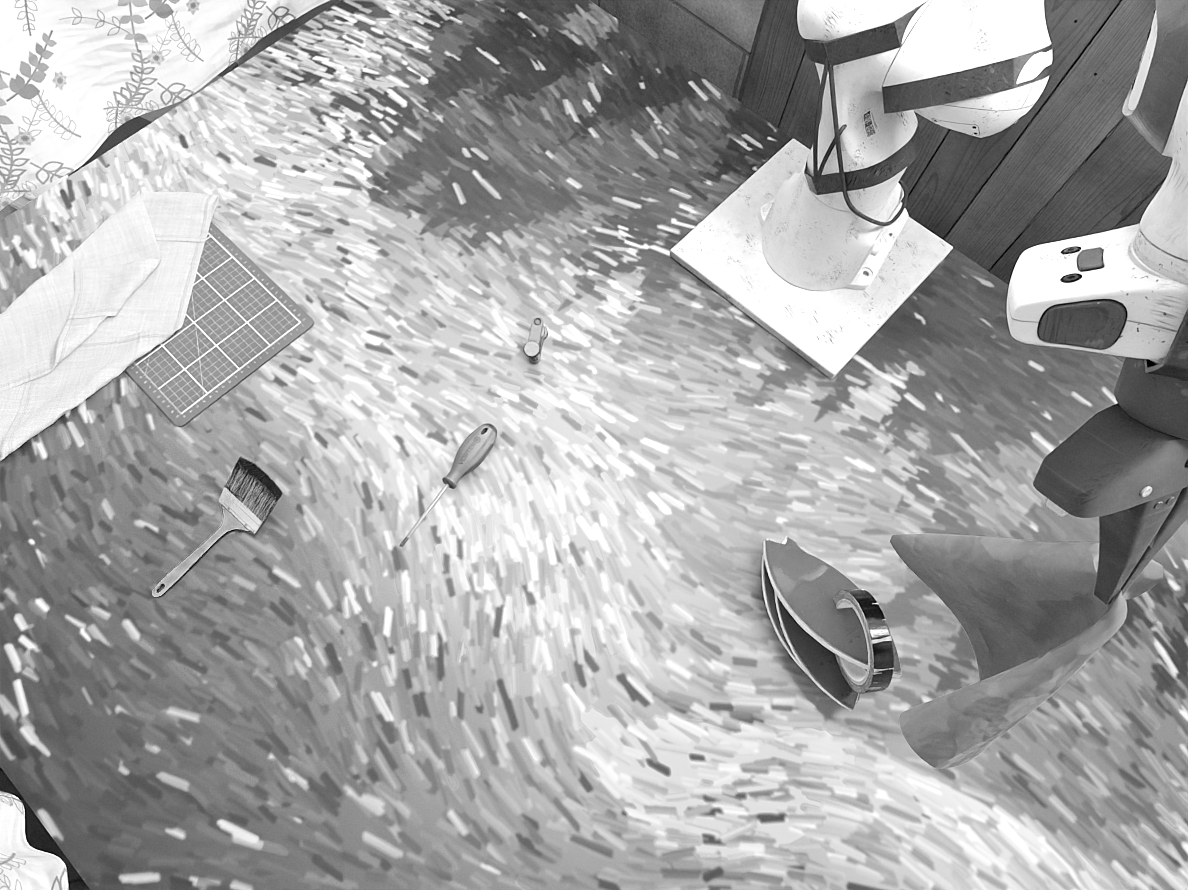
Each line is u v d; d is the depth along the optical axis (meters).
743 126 1.167
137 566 0.899
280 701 0.846
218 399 0.981
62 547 0.906
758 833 0.804
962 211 1.711
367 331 1.022
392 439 0.965
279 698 0.847
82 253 1.046
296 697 0.847
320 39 1.220
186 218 1.078
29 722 0.833
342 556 0.908
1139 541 0.401
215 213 1.090
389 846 0.794
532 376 1.001
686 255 1.059
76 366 0.993
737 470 0.957
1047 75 0.704
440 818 0.805
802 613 0.818
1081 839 0.807
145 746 0.826
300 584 0.894
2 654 0.859
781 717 0.848
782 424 0.981
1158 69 0.324
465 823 0.803
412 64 1.203
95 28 1.025
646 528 0.927
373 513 0.928
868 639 0.749
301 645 0.868
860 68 0.763
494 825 0.803
